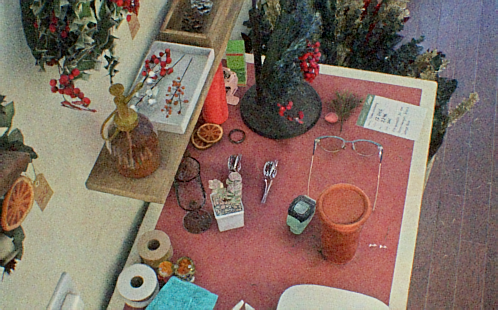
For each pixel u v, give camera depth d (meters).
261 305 1.224
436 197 2.196
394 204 1.331
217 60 1.248
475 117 2.380
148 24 1.250
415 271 2.047
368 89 1.511
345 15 2.103
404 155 1.399
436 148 1.843
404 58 1.912
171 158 1.120
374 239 1.288
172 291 1.244
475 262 2.050
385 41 2.073
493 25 2.646
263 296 1.234
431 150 1.888
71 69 0.843
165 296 1.225
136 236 1.329
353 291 1.228
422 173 1.369
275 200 1.354
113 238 1.269
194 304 1.214
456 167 2.260
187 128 1.155
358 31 1.940
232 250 1.294
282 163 1.407
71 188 1.060
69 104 0.830
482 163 2.263
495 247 2.076
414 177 1.365
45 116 0.940
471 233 2.110
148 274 1.239
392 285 1.230
